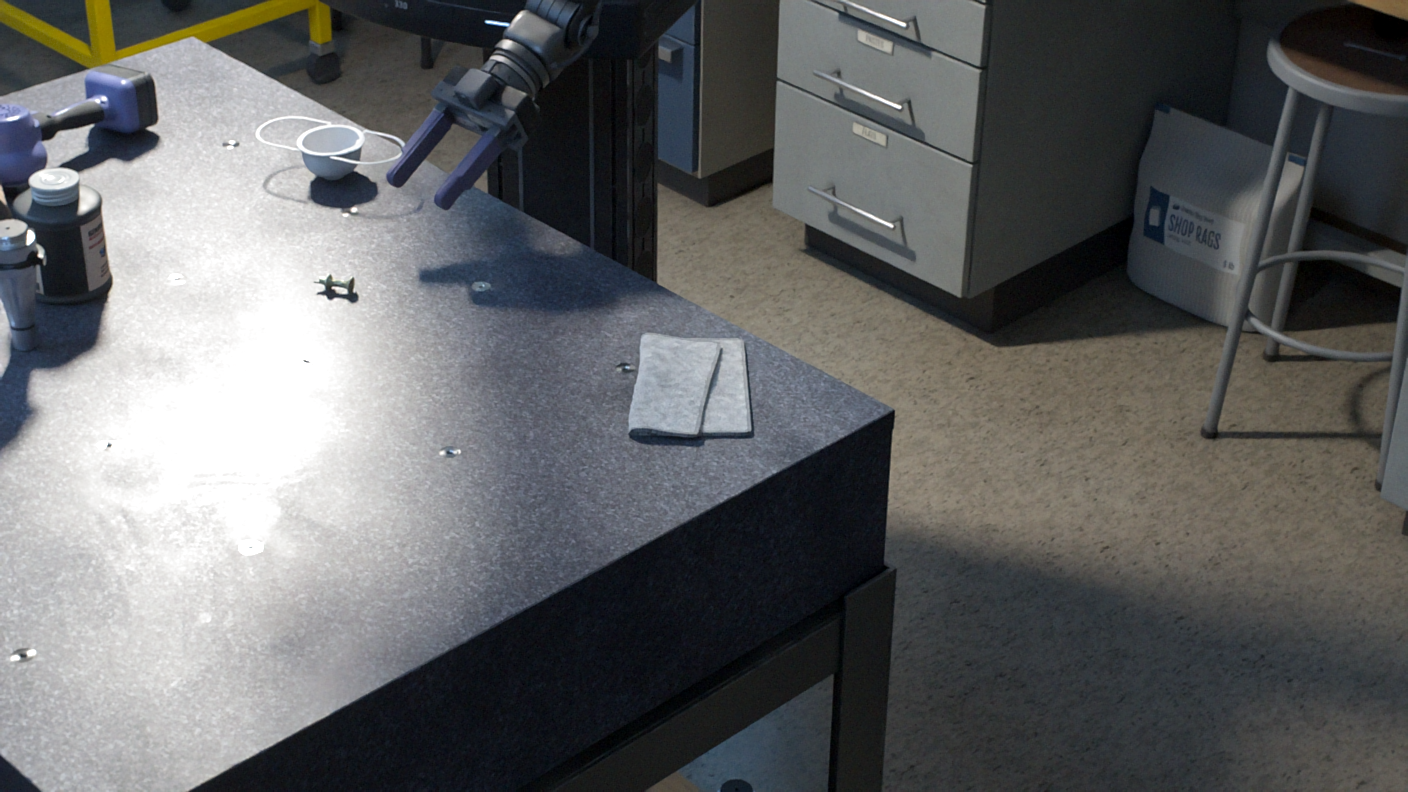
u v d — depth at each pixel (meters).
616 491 2.328
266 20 4.964
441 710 2.143
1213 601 3.667
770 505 2.372
